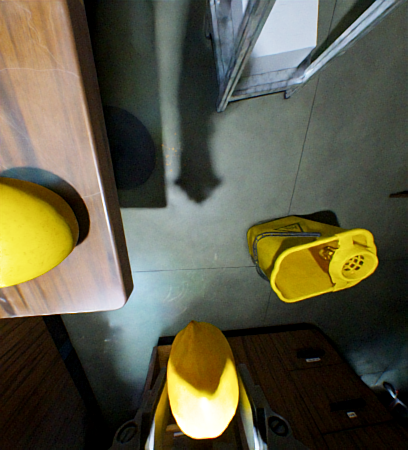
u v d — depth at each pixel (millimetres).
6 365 757
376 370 1946
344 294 1355
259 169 881
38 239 102
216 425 80
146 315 1166
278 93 761
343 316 1466
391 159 957
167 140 775
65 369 1111
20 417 816
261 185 916
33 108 120
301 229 760
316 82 763
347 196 1012
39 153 131
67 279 175
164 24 628
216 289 1159
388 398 2259
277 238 736
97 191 147
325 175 942
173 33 640
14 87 115
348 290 1343
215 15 539
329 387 923
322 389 913
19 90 115
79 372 1246
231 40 560
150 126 745
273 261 660
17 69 111
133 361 1333
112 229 164
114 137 710
